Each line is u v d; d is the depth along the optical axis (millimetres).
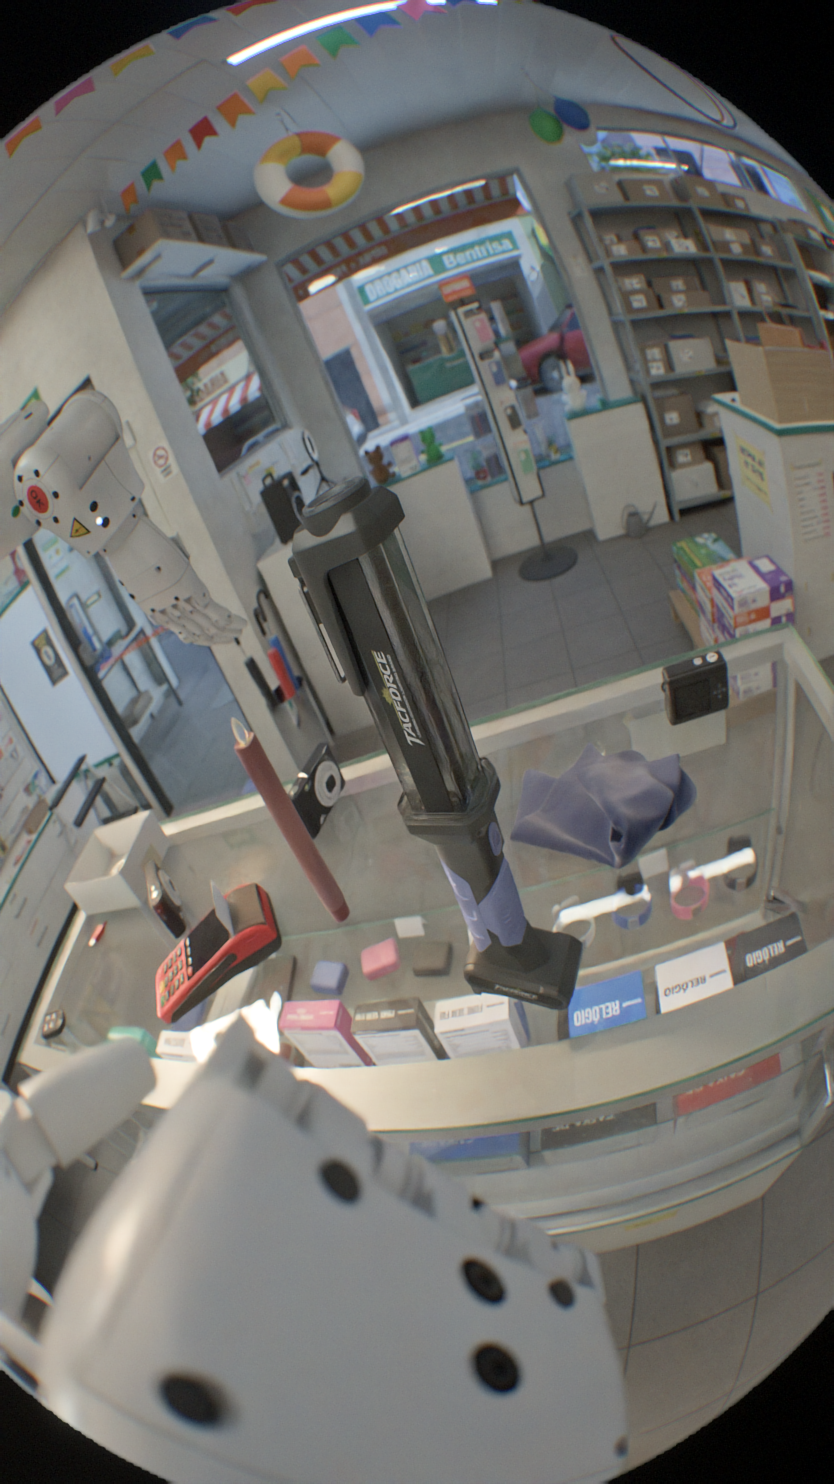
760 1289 512
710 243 1916
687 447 2873
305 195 1662
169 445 2041
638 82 981
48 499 353
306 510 256
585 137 1478
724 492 2899
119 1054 79
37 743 3157
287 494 2399
